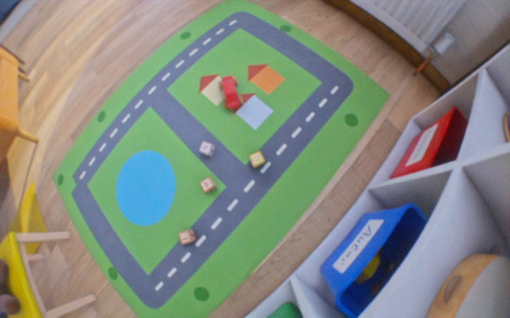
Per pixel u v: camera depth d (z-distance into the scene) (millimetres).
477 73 285
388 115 627
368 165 589
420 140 483
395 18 521
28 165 602
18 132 478
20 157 613
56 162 602
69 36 791
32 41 861
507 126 215
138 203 564
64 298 474
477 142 220
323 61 669
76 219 548
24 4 1268
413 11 448
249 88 644
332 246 503
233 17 726
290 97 635
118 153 601
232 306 502
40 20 946
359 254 359
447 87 603
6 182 581
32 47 835
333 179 581
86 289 493
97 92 667
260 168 586
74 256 520
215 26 716
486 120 230
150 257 528
